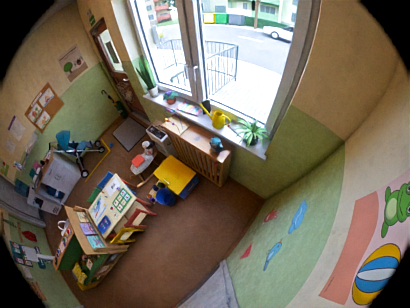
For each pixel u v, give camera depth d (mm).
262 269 509
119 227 1323
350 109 315
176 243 1476
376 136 191
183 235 1525
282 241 556
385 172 124
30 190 871
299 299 166
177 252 1418
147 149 1659
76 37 777
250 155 1109
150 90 1304
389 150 117
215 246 1440
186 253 1411
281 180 1068
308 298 143
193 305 687
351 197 254
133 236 1514
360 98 245
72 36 693
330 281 129
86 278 770
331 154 535
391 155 106
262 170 1158
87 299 740
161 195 1666
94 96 1845
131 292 1067
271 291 305
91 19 577
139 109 2336
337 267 145
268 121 881
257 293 360
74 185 1900
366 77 167
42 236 1064
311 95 427
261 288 373
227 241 1460
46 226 1373
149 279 1214
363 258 82
